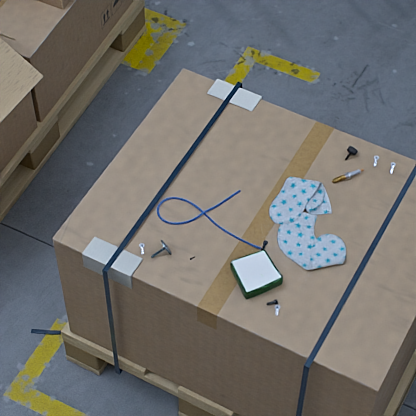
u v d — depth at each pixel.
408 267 2.320
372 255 2.338
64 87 3.138
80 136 3.242
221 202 2.414
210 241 2.357
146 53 3.445
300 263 2.320
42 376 2.770
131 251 2.341
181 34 3.496
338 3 3.583
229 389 2.476
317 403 2.313
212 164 2.484
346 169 2.477
